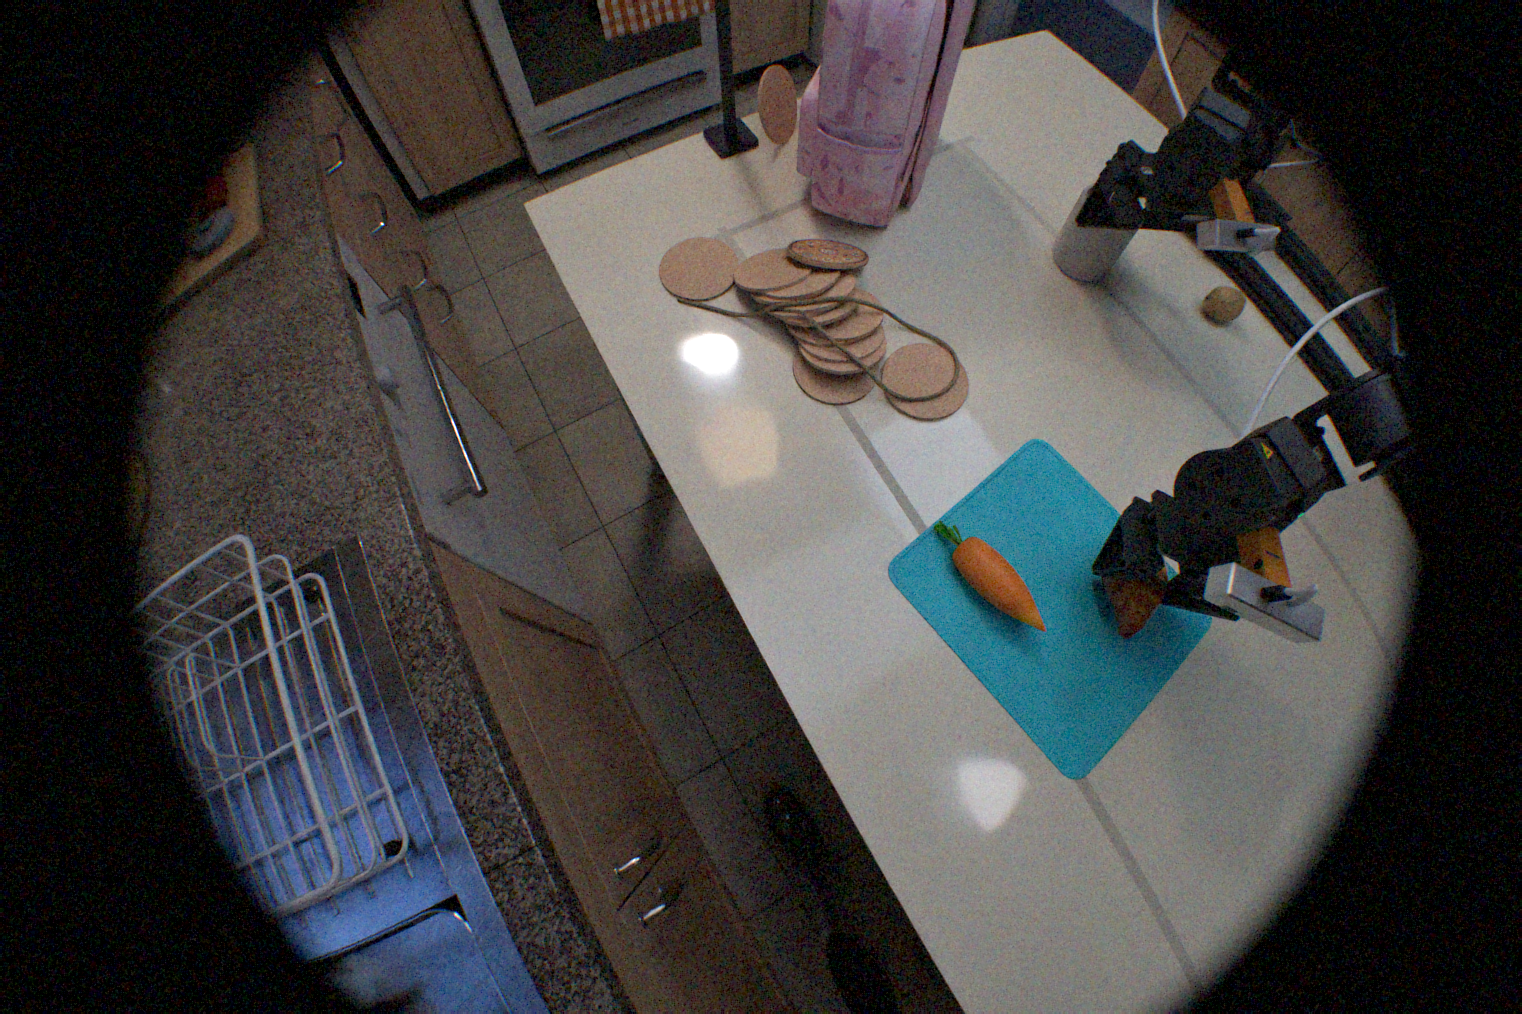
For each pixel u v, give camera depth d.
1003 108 0.823
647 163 0.771
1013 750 0.512
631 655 1.391
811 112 0.628
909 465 0.611
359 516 0.563
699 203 0.742
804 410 0.634
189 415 0.608
